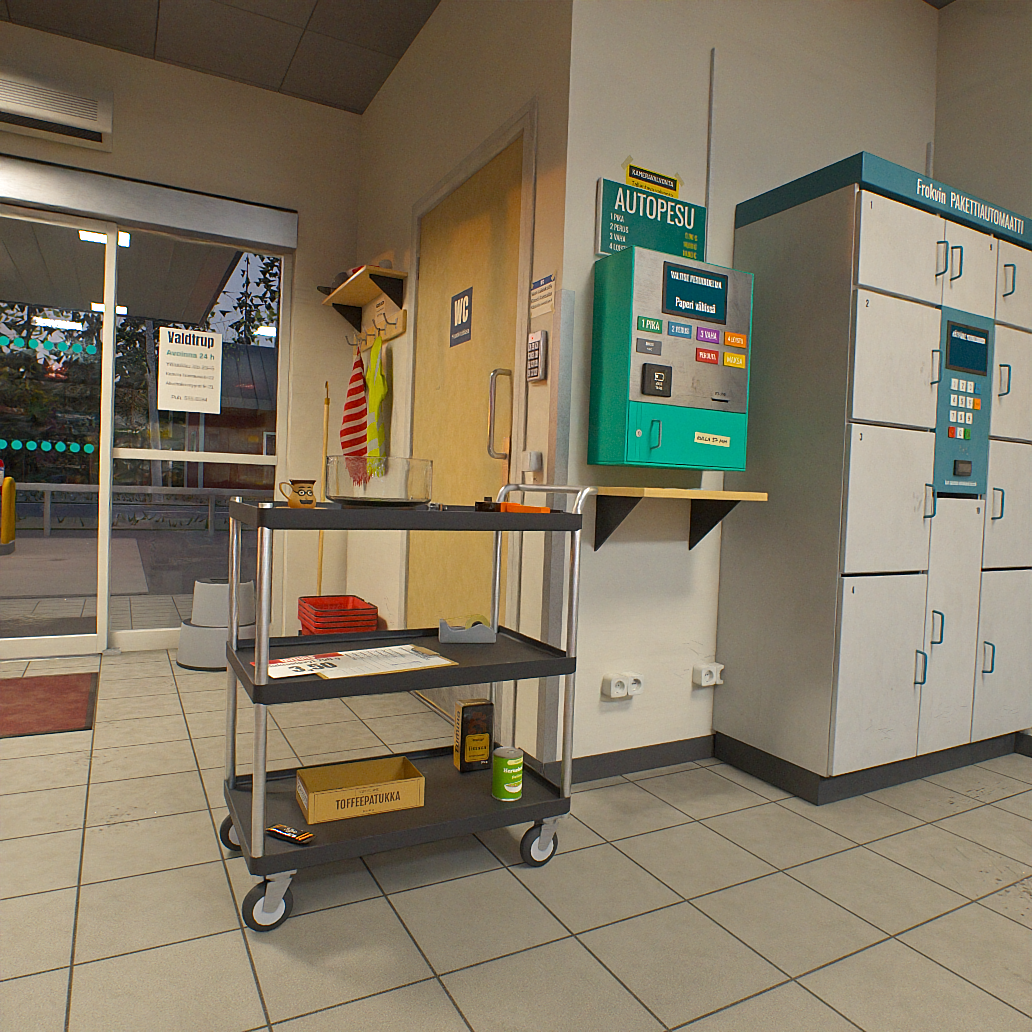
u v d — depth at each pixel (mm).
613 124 2239
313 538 4064
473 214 2750
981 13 2824
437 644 1927
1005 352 2431
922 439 2232
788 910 1606
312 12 3180
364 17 3200
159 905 1531
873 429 2121
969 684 2421
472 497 2711
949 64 2939
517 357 2390
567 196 2173
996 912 1614
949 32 2938
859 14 2749
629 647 2359
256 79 3734
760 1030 1235
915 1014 1281
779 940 1494
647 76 2291
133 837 1816
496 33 2598
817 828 2016
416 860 1769
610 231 2224
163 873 1657
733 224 2488
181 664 3446
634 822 2019
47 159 3386
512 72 2484
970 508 2374
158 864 1695
